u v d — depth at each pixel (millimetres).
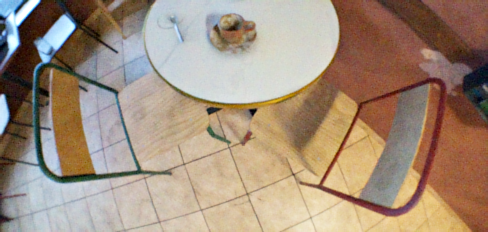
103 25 1428
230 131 1149
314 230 979
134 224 980
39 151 290
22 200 949
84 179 394
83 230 937
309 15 484
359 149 1109
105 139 1131
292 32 466
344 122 696
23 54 954
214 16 482
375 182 414
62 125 407
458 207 794
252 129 691
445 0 293
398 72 618
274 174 1078
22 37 877
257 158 1105
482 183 522
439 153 698
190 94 419
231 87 423
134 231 966
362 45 665
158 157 1104
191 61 443
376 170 441
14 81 719
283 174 1077
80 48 1366
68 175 353
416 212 964
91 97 1221
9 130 1079
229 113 1179
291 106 714
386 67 651
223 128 1154
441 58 419
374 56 659
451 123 535
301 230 982
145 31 475
